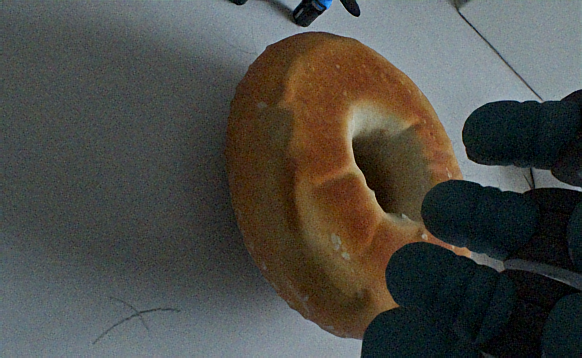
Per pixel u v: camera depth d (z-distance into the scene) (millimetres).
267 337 85
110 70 85
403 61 194
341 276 72
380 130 103
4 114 68
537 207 63
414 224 93
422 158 107
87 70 82
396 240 85
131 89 87
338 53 97
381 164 109
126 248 73
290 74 82
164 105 91
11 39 74
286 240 70
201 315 77
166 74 95
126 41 91
